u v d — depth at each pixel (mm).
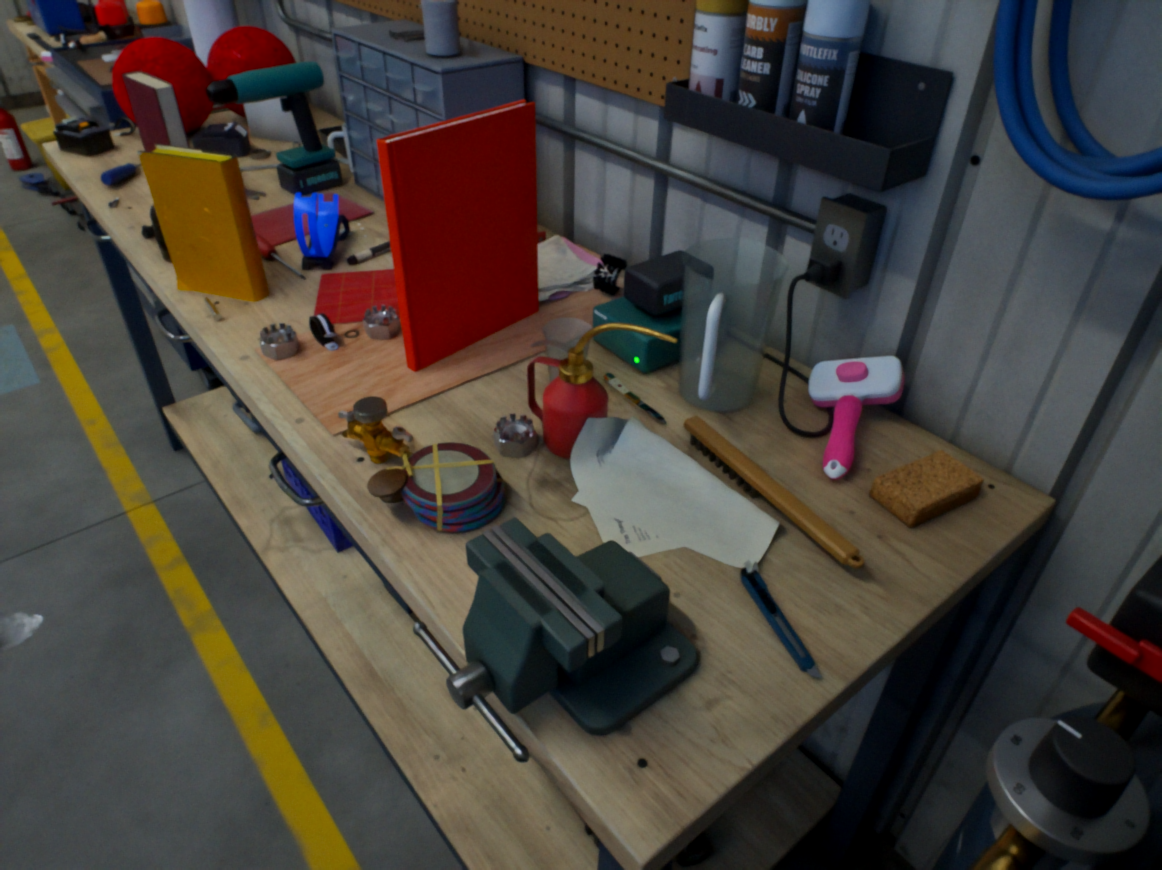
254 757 1603
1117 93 720
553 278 1296
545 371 1107
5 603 1906
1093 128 745
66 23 2806
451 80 1267
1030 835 446
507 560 650
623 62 1157
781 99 939
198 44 2129
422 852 1459
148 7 2749
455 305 1095
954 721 1191
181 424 2222
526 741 682
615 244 1368
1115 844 432
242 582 1973
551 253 1346
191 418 2245
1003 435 936
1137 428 815
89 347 2843
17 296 3141
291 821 1501
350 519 872
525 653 610
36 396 2596
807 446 981
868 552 838
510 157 1055
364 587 1757
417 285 1029
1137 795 455
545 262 1335
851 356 1066
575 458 934
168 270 1340
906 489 875
